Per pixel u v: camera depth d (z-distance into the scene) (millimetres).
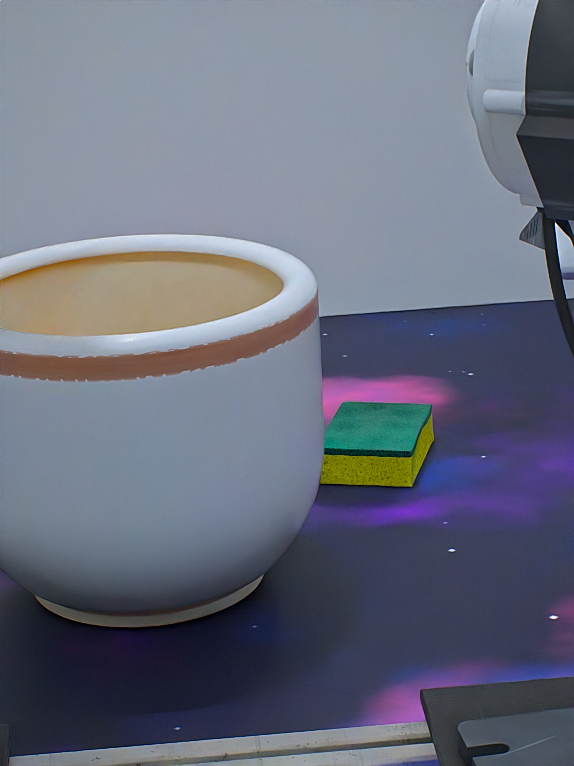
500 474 1124
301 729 856
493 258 1427
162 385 877
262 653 927
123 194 1388
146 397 878
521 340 1355
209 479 900
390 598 976
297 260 980
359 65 1370
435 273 1427
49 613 980
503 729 758
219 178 1389
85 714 879
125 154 1378
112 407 878
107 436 883
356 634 940
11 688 906
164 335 875
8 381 888
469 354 1332
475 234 1419
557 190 532
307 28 1359
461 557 1018
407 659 913
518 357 1320
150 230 1398
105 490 892
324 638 938
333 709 871
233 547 922
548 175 528
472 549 1027
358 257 1418
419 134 1391
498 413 1220
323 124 1383
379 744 787
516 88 523
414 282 1428
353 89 1376
